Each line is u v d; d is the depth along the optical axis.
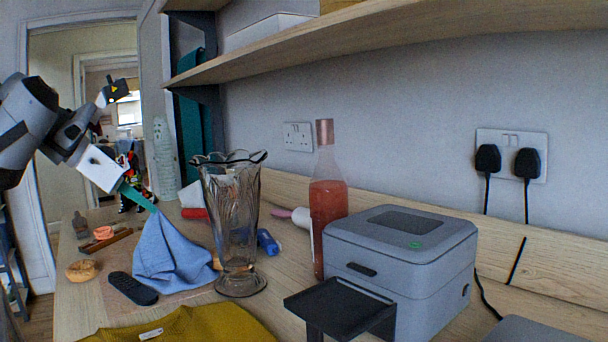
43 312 1.920
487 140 0.578
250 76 1.282
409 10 0.399
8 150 0.377
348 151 0.910
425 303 0.416
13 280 1.713
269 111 1.207
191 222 1.068
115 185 0.549
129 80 7.700
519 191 0.543
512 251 0.533
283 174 1.128
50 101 0.420
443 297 0.443
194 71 0.984
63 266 0.734
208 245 0.876
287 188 1.121
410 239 0.460
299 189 1.065
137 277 0.653
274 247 0.787
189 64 1.543
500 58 0.532
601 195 0.403
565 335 0.312
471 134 0.613
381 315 0.420
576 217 0.447
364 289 0.486
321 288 0.515
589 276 0.400
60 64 3.498
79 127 0.493
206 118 1.595
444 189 0.684
